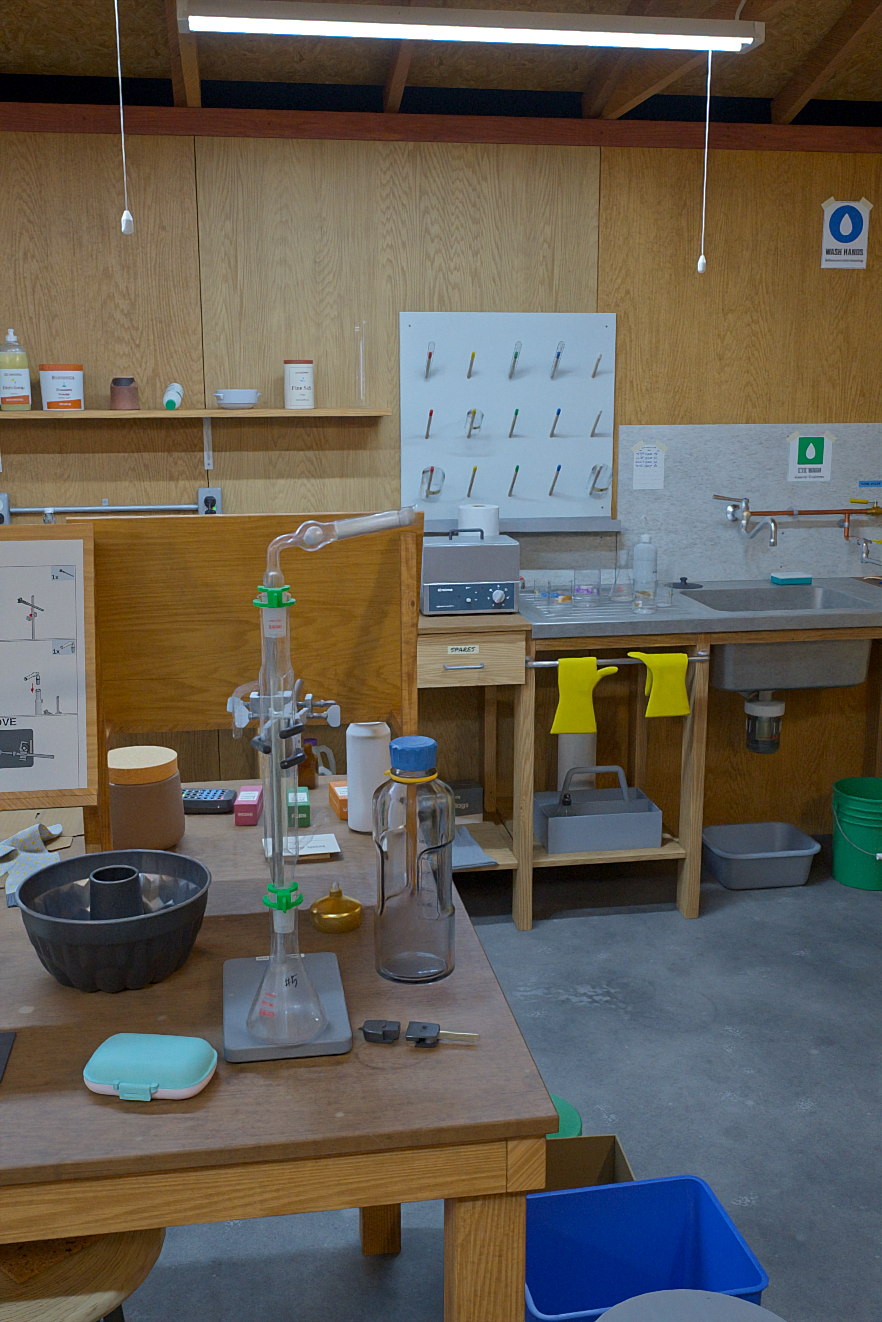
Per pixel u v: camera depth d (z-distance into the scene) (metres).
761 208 4.027
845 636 3.710
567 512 4.115
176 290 3.804
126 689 1.750
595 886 4.064
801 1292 2.265
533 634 3.529
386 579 1.714
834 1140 2.714
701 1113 2.814
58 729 1.490
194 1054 1.264
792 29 3.666
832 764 4.466
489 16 2.722
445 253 3.904
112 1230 1.181
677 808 4.408
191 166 3.740
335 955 1.512
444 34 2.781
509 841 3.936
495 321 3.954
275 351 3.885
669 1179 1.952
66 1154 1.160
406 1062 1.314
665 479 4.147
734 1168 2.619
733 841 4.229
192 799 2.058
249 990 1.425
